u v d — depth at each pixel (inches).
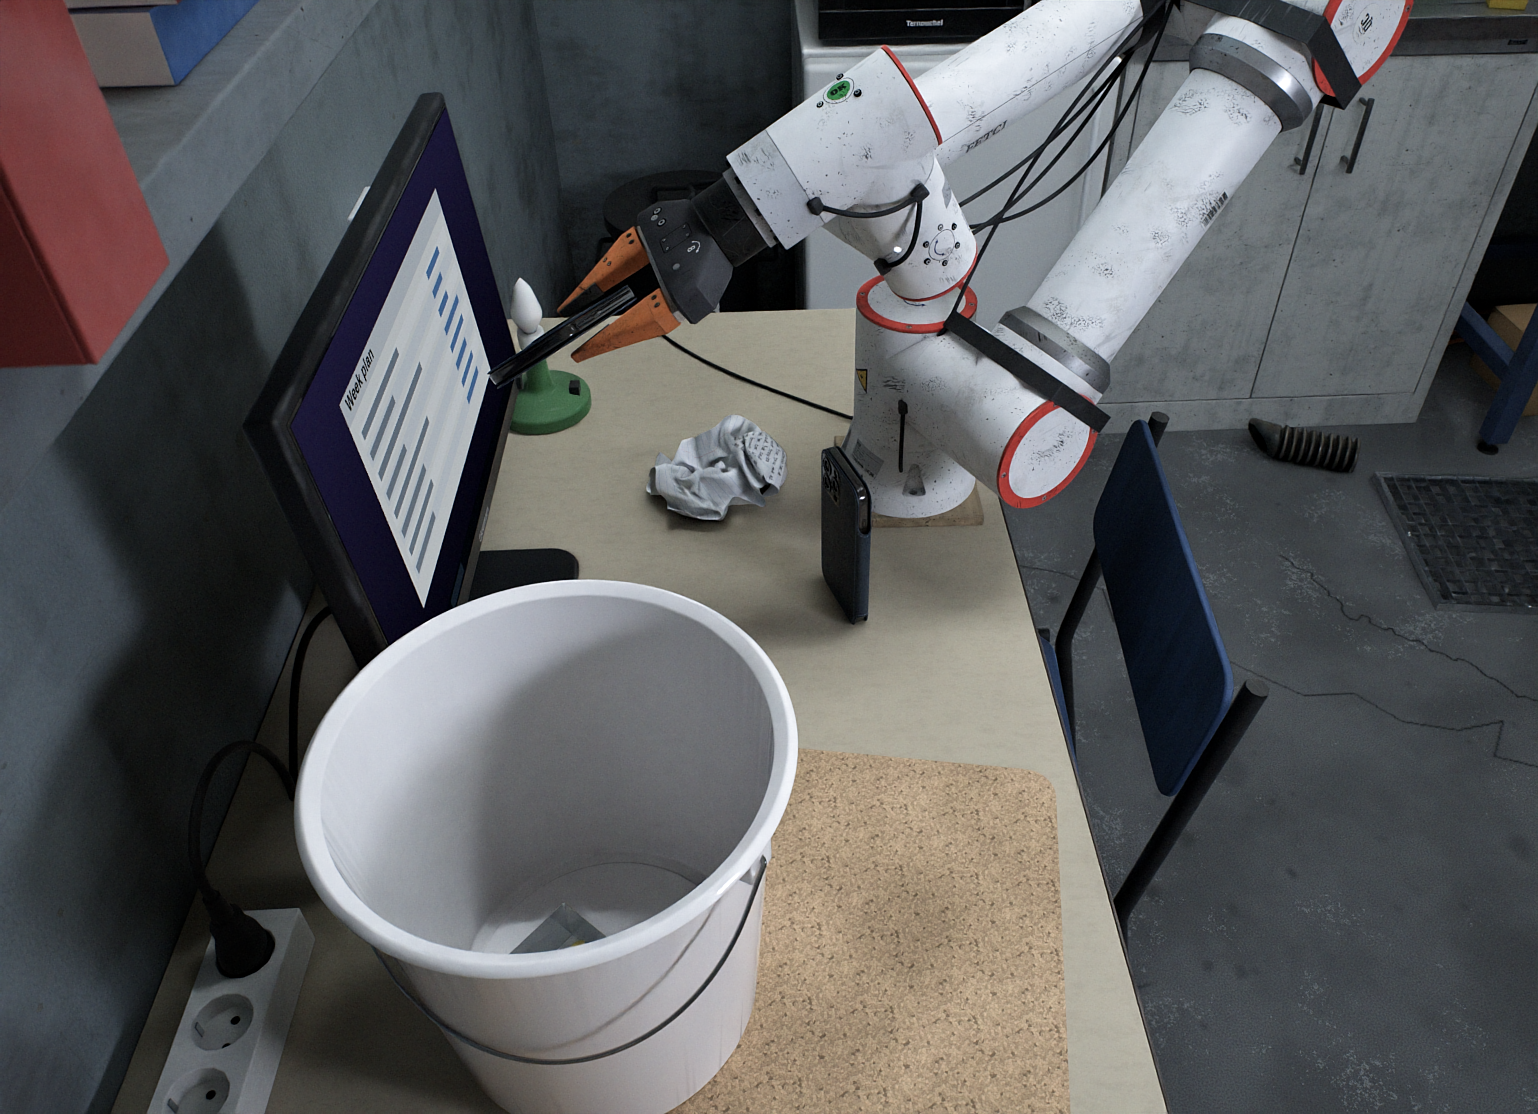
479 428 40.46
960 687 41.23
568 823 34.82
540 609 30.01
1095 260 39.34
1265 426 98.73
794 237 33.39
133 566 32.60
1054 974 32.97
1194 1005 63.25
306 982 33.00
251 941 31.25
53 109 10.19
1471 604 85.35
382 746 28.35
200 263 37.19
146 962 32.48
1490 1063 60.82
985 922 34.20
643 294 96.30
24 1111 27.07
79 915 29.48
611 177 106.60
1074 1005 32.40
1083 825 36.86
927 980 32.85
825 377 56.19
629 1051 26.57
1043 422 39.49
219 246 38.55
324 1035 31.84
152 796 33.13
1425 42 81.71
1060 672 62.10
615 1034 25.70
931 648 42.66
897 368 43.13
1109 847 70.78
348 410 29.14
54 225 10.12
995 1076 30.82
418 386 34.53
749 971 29.56
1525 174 111.28
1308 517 94.07
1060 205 85.02
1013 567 45.94
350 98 51.67
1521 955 65.38
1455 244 92.31
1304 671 81.52
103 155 10.96
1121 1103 30.39
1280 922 66.96
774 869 35.57
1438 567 88.36
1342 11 36.21
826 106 32.00
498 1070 27.31
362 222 32.45
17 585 27.54
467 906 33.14
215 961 31.72
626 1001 24.79
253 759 38.96
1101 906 34.71
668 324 32.71
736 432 50.08
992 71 38.71
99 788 30.56
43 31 10.10
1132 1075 30.94
